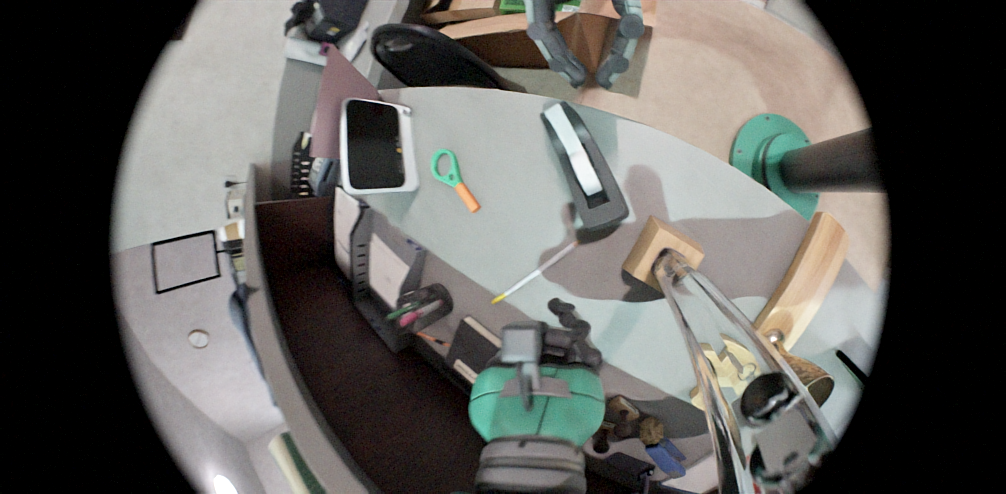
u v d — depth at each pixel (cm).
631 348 28.1
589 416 9.8
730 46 39.6
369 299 67.8
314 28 46.1
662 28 54.6
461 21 65.6
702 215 20.5
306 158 67.3
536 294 35.0
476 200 37.5
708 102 56.0
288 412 11.5
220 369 111.7
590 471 35.8
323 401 33.7
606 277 28.7
